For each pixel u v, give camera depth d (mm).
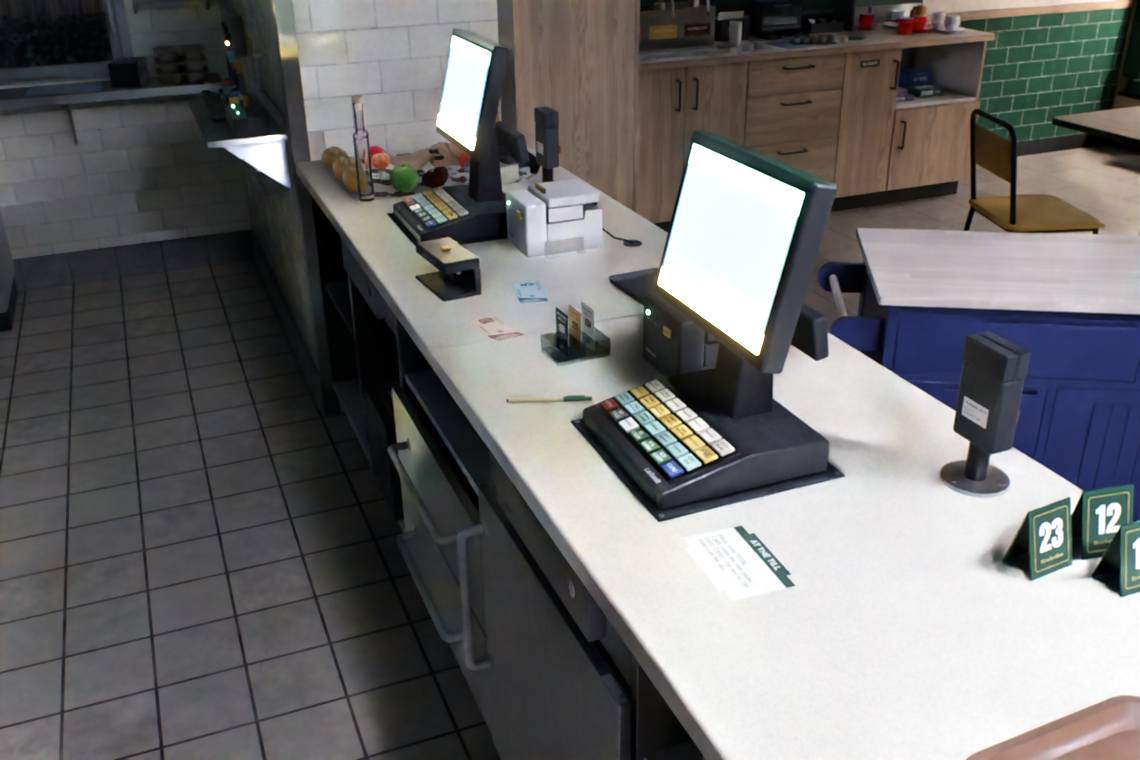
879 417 1801
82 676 2597
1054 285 2342
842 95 5568
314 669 2608
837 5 5972
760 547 1465
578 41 3782
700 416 1680
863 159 5777
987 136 4248
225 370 4170
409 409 2466
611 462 1671
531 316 2225
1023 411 2382
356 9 3311
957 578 1396
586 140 3942
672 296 1704
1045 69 6772
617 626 1358
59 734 2424
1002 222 4220
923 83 6187
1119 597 1356
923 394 1876
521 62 3734
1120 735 1139
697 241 1643
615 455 1666
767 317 1471
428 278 2416
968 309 2300
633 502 1573
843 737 1146
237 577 2951
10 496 3350
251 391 3999
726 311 1562
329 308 3636
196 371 4165
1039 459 2427
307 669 2608
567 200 2532
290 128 3374
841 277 2718
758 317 1490
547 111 2983
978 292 2311
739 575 1408
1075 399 2354
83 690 2552
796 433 1628
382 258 2568
